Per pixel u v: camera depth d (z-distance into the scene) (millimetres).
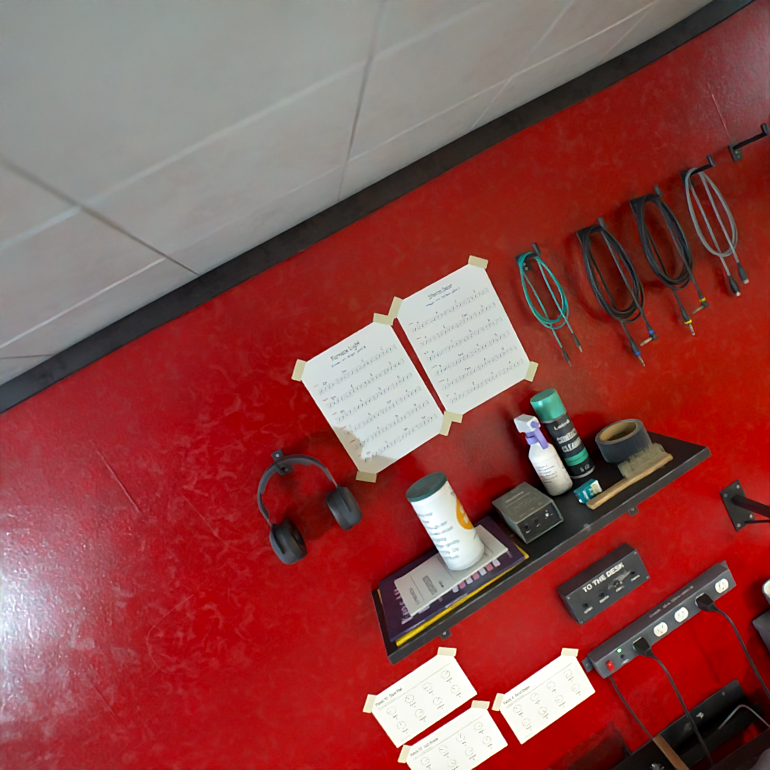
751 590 1320
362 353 1089
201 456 1050
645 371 1211
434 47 562
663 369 1219
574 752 1268
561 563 1215
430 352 1115
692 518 1269
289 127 562
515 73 834
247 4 334
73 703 1047
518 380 1156
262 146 572
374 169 948
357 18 421
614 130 1147
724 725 1283
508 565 942
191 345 1028
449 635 1176
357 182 973
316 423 1085
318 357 1073
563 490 1092
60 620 1028
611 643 1237
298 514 1095
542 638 1223
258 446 1068
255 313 1045
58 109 334
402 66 566
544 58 837
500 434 1161
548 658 1231
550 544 958
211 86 403
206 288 1017
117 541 1035
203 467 1053
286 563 1027
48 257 541
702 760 1335
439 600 953
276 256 1035
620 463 1091
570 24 735
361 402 1098
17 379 971
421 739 1191
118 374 1009
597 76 1121
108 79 331
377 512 1125
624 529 1237
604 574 1187
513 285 1136
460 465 1150
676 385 1229
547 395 1095
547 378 1169
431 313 1108
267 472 1012
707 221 1183
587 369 1184
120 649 1054
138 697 1068
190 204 622
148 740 1080
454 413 1136
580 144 1136
